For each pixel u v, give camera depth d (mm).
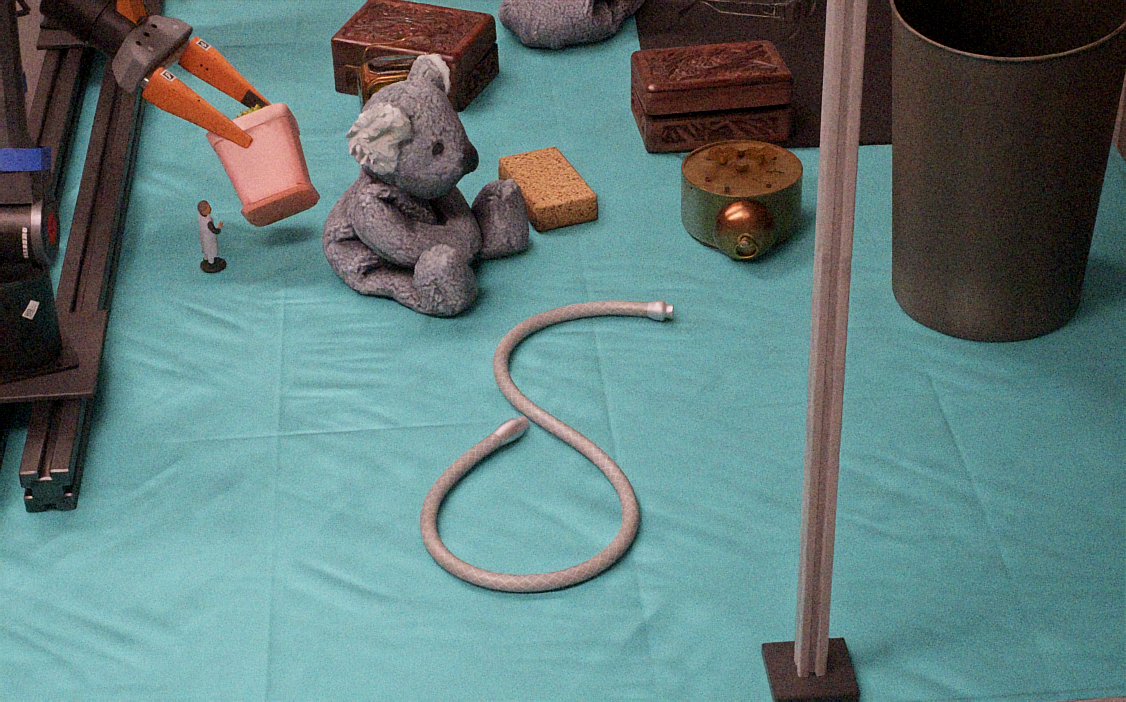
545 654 1578
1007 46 1963
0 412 1792
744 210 2000
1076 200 1830
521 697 1540
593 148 2226
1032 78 1719
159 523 1718
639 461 1773
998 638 1582
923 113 1788
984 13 1949
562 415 1830
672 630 1597
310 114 2304
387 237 1956
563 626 1603
